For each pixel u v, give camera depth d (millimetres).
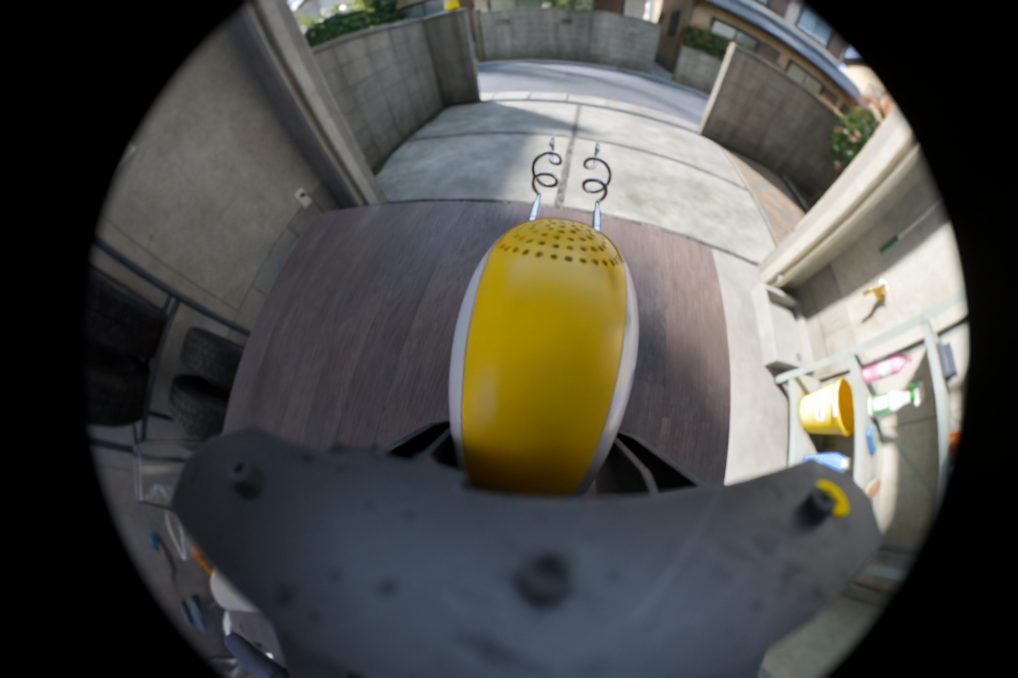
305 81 419
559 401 52
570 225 75
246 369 263
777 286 963
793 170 1468
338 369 254
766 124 1216
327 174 971
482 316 59
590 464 59
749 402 866
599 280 59
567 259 62
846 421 485
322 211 1095
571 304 54
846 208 383
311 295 298
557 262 59
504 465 56
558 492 59
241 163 467
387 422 232
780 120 1060
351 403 240
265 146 543
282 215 833
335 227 349
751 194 1413
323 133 700
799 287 929
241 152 436
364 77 998
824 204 509
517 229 78
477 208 328
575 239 66
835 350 647
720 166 1546
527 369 52
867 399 353
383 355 257
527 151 1533
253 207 641
